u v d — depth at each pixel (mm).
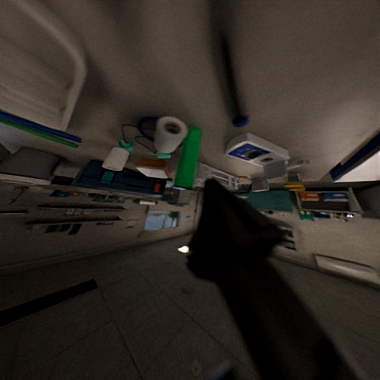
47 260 1869
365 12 71
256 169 353
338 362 56
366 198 2313
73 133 241
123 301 1349
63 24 84
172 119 150
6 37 96
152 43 93
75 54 87
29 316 1088
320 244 2687
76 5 78
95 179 387
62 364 808
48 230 1786
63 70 118
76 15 82
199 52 96
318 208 2961
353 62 93
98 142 271
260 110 146
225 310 1354
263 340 62
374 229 2354
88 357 855
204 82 119
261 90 121
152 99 144
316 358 60
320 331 65
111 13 80
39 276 1624
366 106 128
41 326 1024
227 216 87
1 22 87
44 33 91
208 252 95
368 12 70
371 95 117
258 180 446
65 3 77
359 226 2476
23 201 1769
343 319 1378
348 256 2398
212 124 178
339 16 73
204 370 843
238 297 74
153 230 3391
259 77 110
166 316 1218
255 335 64
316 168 305
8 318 1055
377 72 98
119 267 2009
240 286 60
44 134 247
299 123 161
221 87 122
